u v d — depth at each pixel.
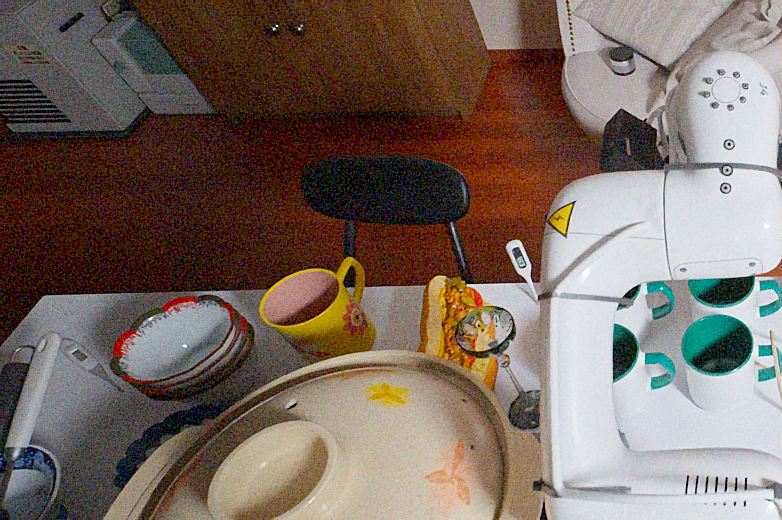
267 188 2.042
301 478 0.494
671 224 0.436
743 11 1.604
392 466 0.507
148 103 2.229
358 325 0.805
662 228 0.436
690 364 0.715
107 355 0.829
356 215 1.120
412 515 0.488
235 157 2.135
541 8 2.349
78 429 0.764
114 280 1.804
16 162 2.112
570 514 0.412
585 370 0.430
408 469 0.507
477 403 0.590
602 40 1.867
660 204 0.437
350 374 0.576
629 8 1.747
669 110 0.552
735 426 0.772
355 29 1.969
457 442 0.536
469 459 0.531
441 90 2.142
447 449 0.527
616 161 0.641
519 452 0.554
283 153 2.149
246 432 0.527
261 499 0.482
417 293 0.896
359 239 1.908
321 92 2.131
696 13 1.695
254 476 0.492
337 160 1.096
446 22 2.114
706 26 1.700
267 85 2.103
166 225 1.938
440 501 0.501
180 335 0.765
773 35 1.432
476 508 0.515
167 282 1.800
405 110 2.196
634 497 0.380
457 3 2.199
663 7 1.721
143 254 1.865
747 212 0.439
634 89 1.713
